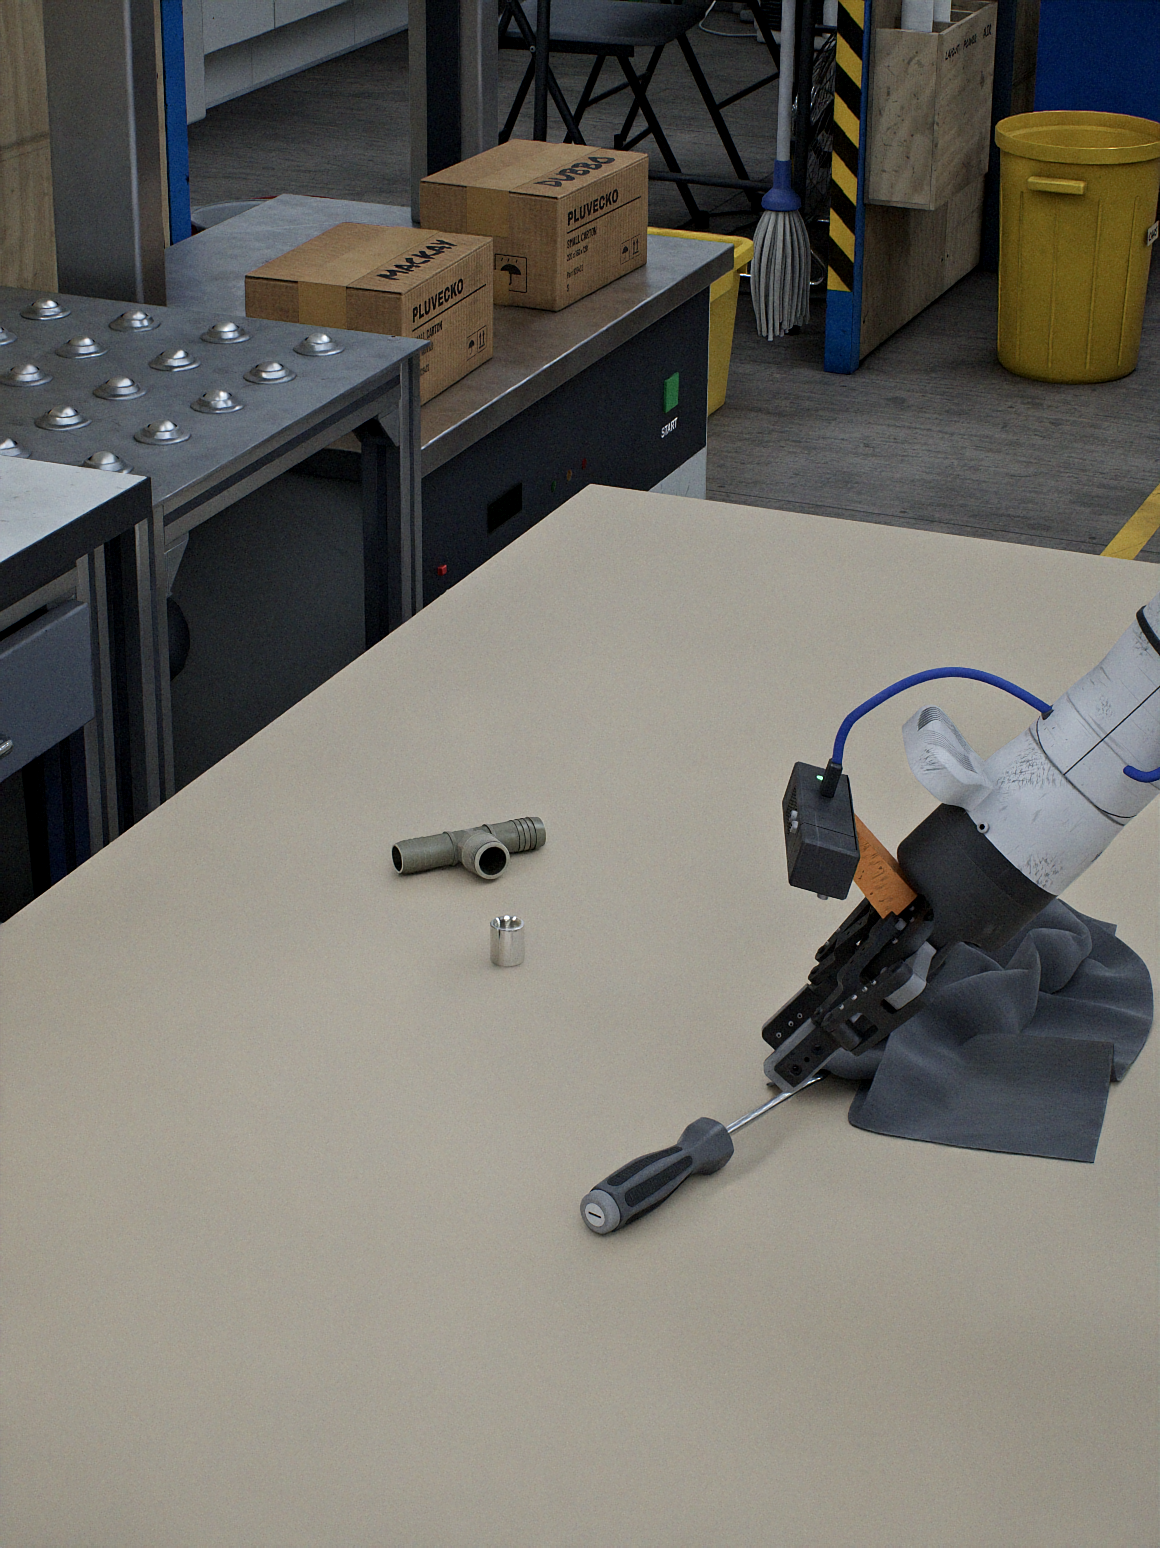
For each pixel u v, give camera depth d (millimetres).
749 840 2198
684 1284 1696
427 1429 1577
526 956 2038
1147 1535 1505
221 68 7818
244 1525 1507
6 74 3540
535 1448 1563
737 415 5598
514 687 2444
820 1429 1579
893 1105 1854
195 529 3094
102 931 2065
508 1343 1645
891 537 2756
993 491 5239
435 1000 1983
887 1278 1703
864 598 2622
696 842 2194
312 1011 1969
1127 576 2673
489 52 3646
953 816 1680
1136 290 5749
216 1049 1924
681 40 6839
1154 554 4973
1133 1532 1507
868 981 1744
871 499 5198
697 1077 1898
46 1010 1967
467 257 3147
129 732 2534
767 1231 1744
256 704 3139
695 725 2379
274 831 2205
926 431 5525
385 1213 1758
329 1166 1802
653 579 2658
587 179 3422
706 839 2199
